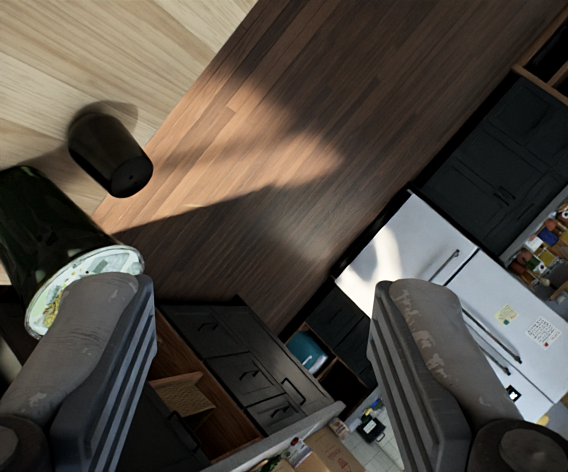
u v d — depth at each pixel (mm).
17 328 1708
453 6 2801
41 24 380
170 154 2020
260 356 2873
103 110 472
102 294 83
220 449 2310
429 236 4124
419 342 78
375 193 3944
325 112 2620
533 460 58
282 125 2429
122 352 76
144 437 1717
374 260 4256
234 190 2522
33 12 371
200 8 470
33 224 408
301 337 4557
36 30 381
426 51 2939
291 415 2561
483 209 4098
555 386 3705
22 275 396
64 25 393
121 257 420
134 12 426
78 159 444
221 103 2026
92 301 82
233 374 2491
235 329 2920
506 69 4109
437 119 3795
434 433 65
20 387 66
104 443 67
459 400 68
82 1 390
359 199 3793
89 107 459
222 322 2874
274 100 2253
